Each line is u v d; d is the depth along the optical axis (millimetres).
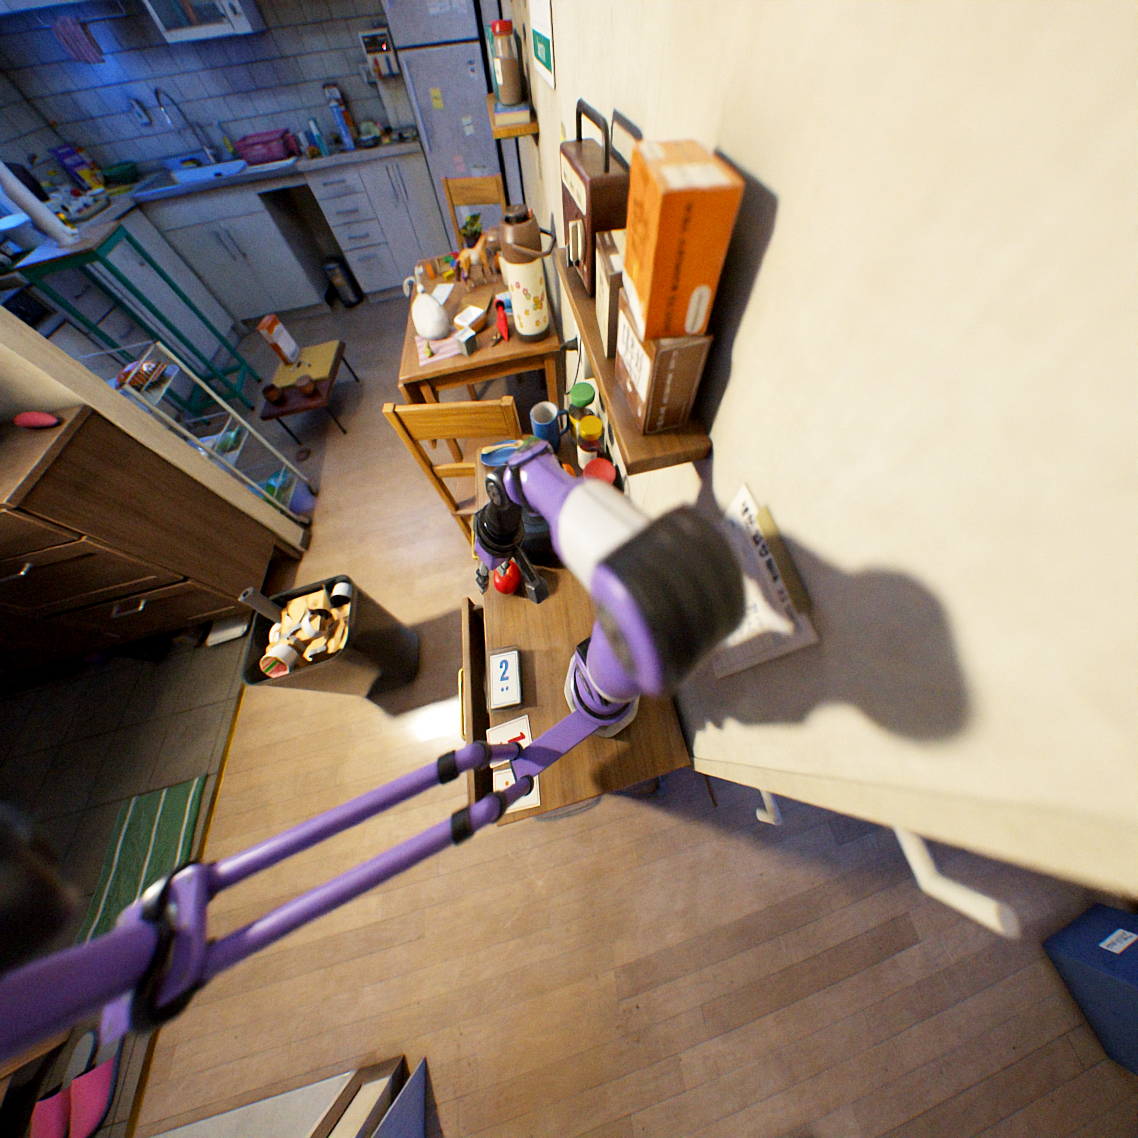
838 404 158
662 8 234
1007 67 84
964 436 110
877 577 153
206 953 178
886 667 156
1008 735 111
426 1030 899
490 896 1033
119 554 918
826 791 211
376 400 2197
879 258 126
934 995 887
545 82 698
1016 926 156
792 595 215
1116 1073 801
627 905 1013
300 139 2082
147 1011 159
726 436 264
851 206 133
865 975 914
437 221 2482
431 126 2016
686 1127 804
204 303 2355
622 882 1039
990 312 97
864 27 115
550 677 555
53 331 1537
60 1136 800
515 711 532
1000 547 105
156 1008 163
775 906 995
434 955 971
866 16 113
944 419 115
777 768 270
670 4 224
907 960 923
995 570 108
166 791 1176
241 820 1139
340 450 1989
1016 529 101
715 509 304
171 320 2101
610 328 319
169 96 1925
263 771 1209
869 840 1057
